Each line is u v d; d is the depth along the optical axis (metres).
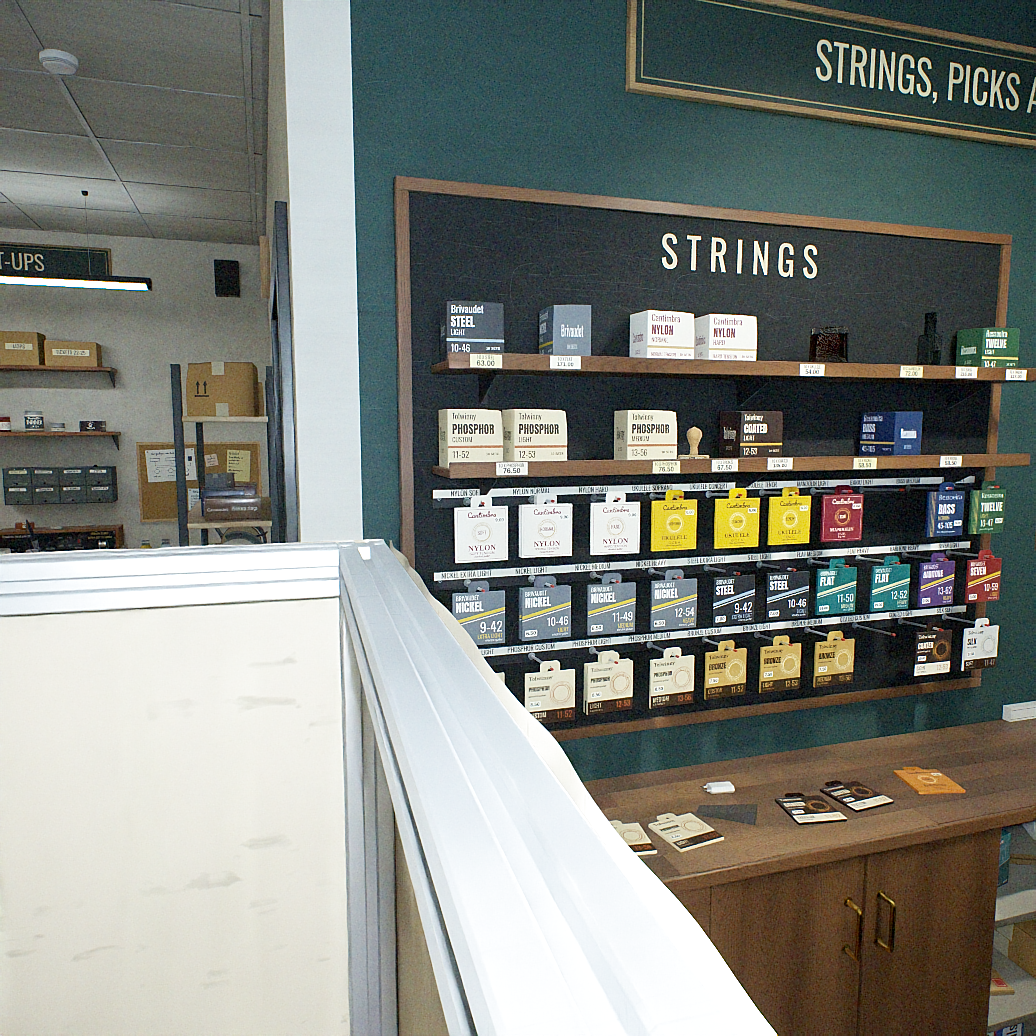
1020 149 1.995
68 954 0.661
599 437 1.702
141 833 0.667
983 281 1.978
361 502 1.579
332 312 1.522
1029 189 2.018
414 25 1.511
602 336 1.678
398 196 1.509
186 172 3.750
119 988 0.678
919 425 1.801
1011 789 1.769
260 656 0.675
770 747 1.958
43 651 0.629
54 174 3.790
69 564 0.588
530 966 0.148
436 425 1.588
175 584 0.618
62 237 4.912
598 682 1.648
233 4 2.250
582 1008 0.149
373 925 0.694
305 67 1.460
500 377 1.618
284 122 1.575
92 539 4.978
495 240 1.584
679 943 0.166
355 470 1.569
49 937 0.654
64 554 0.612
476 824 0.200
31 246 4.854
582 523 1.711
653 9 1.641
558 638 1.724
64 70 2.586
